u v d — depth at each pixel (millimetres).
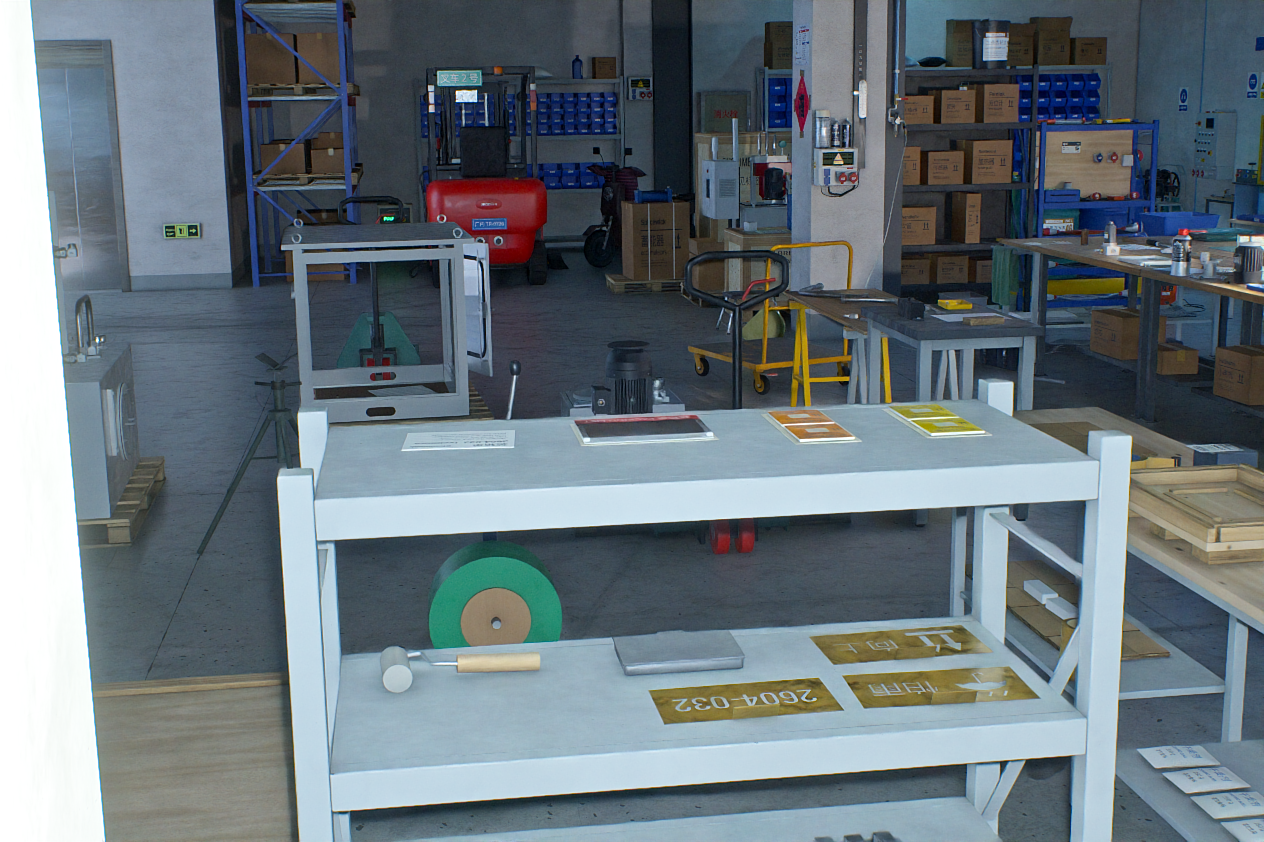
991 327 6477
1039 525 6606
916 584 5837
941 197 12914
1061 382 9807
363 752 1921
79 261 15645
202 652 5235
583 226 19358
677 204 14694
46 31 14958
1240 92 17542
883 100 11438
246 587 5934
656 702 2063
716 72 19213
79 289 15699
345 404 8359
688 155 19161
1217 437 8223
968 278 12757
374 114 18739
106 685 4548
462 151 15512
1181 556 3249
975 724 1975
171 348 11845
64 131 15382
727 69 19225
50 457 353
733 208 13700
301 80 15721
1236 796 3426
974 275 12637
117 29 15044
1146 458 3889
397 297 14732
